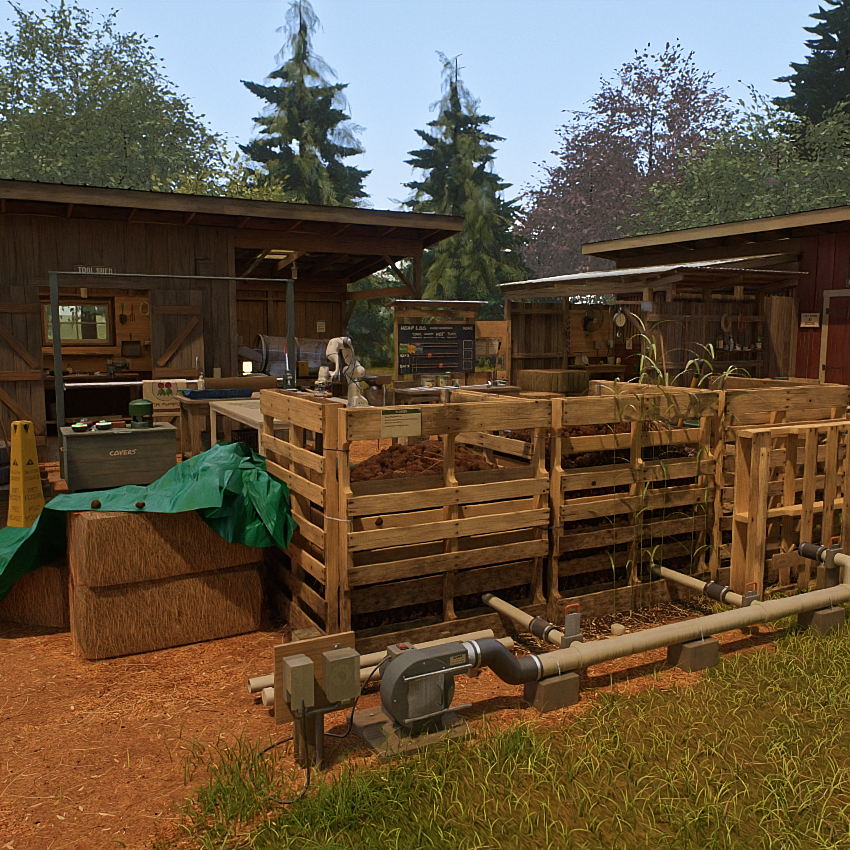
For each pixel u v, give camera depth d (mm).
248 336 13246
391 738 2998
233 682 3531
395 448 4387
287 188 31048
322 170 30924
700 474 4598
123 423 7878
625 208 30238
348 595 3670
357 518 3813
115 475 7672
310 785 2604
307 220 10503
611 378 15519
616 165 29993
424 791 2693
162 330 9666
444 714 3184
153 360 9678
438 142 31854
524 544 4052
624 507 4348
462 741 2993
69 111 27319
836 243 11253
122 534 3703
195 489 3778
